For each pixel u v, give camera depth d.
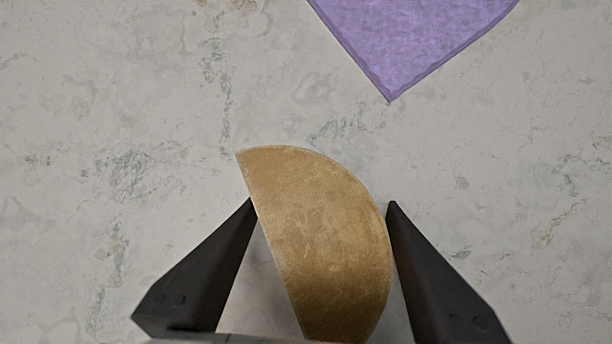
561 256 0.149
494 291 0.148
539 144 0.157
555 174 0.155
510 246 0.151
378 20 0.166
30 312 0.154
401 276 0.108
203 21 0.172
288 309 0.150
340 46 0.167
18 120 0.168
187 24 0.172
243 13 0.172
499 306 0.147
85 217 0.160
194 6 0.174
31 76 0.171
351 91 0.164
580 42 0.163
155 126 0.165
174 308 0.081
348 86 0.164
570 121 0.158
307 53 0.168
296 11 0.171
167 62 0.170
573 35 0.164
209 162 0.161
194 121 0.165
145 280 0.155
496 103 0.160
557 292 0.147
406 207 0.155
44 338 0.153
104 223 0.159
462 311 0.078
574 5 0.166
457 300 0.081
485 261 0.150
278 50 0.168
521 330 0.146
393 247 0.123
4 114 0.169
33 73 0.172
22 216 0.161
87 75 0.170
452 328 0.073
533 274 0.149
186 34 0.171
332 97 0.164
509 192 0.154
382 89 0.161
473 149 0.158
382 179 0.157
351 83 0.164
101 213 0.160
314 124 0.162
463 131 0.159
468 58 0.164
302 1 0.172
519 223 0.152
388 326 0.148
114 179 0.162
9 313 0.155
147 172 0.162
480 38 0.165
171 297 0.084
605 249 0.149
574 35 0.164
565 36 0.164
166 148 0.163
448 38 0.163
